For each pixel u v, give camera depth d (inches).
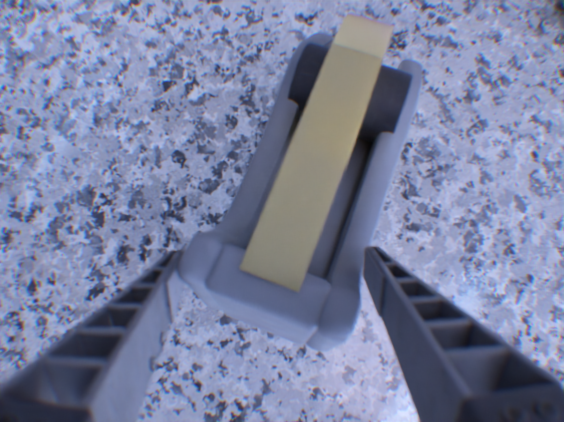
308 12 10.54
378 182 5.95
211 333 9.38
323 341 4.75
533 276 9.51
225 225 5.55
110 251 9.66
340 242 5.82
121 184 9.89
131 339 3.20
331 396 9.16
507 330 9.33
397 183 9.86
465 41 10.42
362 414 9.09
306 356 9.30
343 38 5.26
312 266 5.93
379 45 5.22
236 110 10.14
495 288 9.48
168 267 4.59
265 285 4.50
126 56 10.39
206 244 4.64
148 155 9.99
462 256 9.60
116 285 9.54
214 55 10.37
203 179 9.90
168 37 10.46
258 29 10.47
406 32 10.45
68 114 10.17
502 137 10.02
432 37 10.43
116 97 10.22
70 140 10.07
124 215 9.78
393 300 4.04
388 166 5.99
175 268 4.66
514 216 9.73
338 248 5.77
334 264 5.51
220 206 9.80
